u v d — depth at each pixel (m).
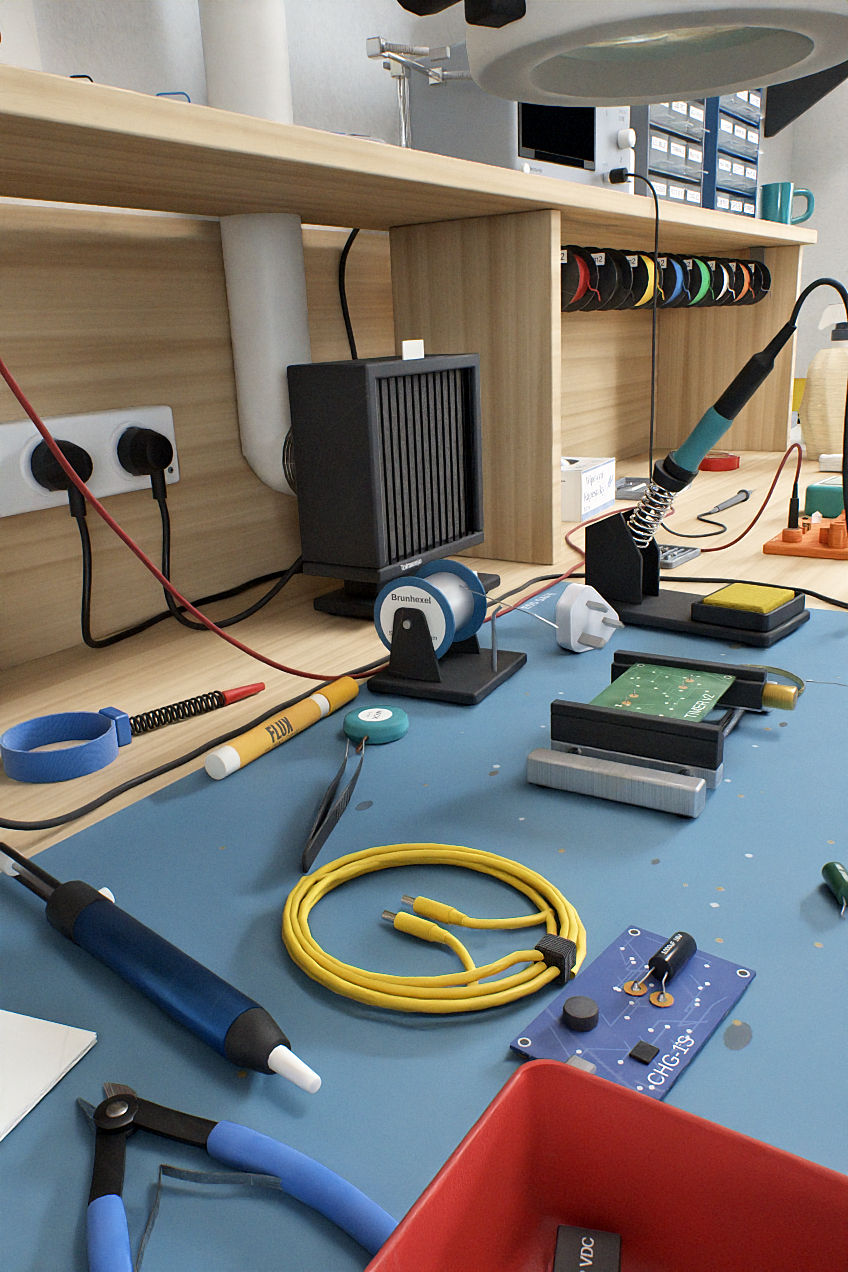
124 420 0.783
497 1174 0.245
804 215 1.606
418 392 0.820
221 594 0.925
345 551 0.803
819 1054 0.327
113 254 0.792
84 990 0.376
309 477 0.803
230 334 0.908
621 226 1.119
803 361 2.496
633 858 0.448
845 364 1.519
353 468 0.777
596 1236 0.244
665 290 1.250
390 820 0.493
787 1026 0.340
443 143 0.965
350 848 0.468
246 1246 0.268
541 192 0.841
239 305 0.860
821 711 0.602
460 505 0.884
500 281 0.947
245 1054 0.321
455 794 0.517
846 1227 0.221
